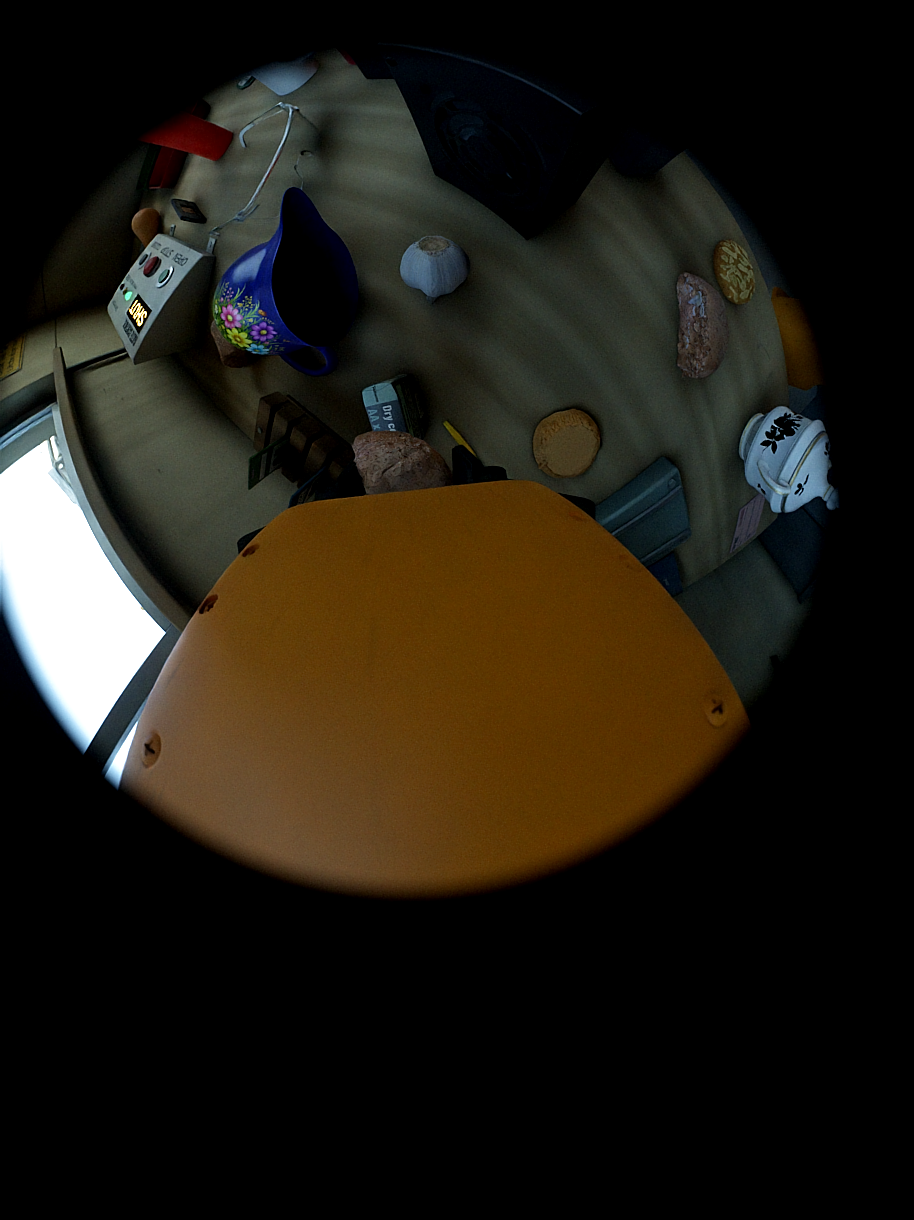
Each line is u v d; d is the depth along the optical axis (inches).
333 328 6.33
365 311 6.54
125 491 5.43
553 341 5.34
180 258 4.69
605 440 6.27
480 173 2.18
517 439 7.52
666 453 5.32
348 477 4.19
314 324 6.94
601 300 4.00
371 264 5.49
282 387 9.35
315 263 5.14
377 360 7.48
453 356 6.67
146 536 5.51
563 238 3.35
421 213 4.09
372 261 5.42
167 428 8.61
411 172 3.13
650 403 4.86
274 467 9.46
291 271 5.51
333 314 6.36
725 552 5.10
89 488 3.15
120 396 6.49
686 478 5.23
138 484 6.13
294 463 9.64
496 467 3.95
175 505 7.30
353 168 3.14
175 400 9.73
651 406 4.89
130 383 7.29
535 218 2.67
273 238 2.88
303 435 8.53
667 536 5.83
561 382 5.93
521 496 2.18
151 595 3.77
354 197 3.96
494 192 2.72
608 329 4.39
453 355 6.66
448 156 2.01
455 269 4.06
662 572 7.29
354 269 5.26
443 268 4.02
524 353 5.88
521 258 4.23
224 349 7.33
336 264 5.07
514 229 3.72
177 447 8.68
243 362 8.33
